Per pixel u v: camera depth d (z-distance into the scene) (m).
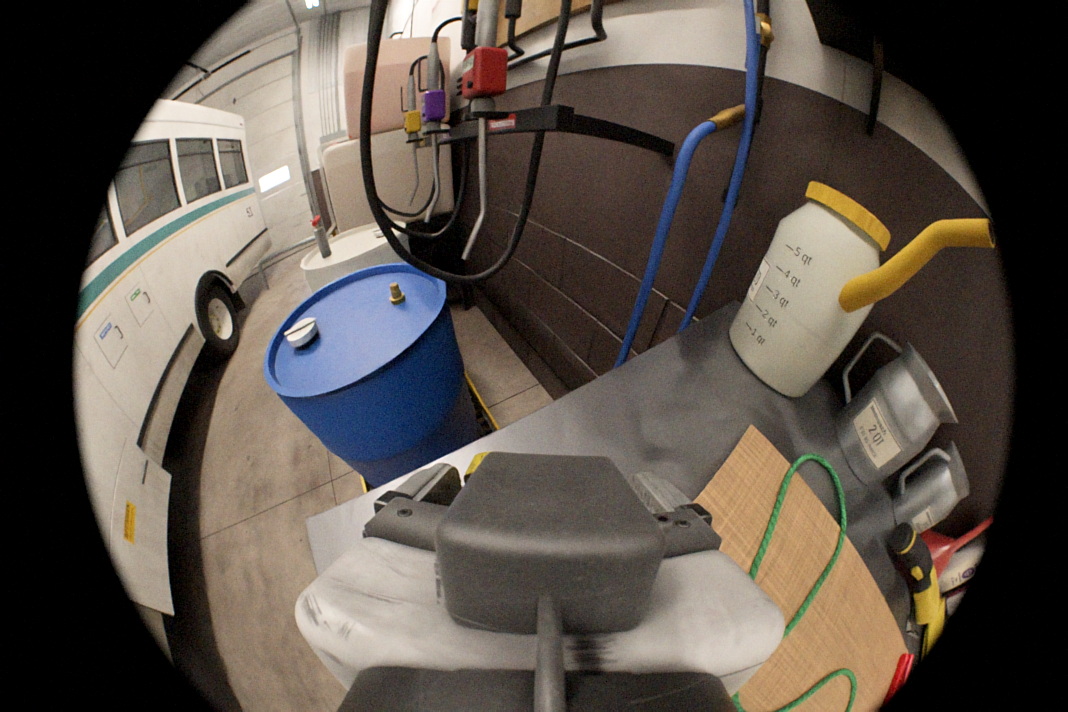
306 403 0.339
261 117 1.173
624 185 0.518
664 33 0.195
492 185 1.013
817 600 0.092
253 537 0.603
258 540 0.607
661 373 0.273
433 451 0.604
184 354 0.653
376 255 0.749
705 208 0.392
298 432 1.056
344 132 2.492
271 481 0.832
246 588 0.408
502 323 1.548
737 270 0.396
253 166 1.700
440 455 0.637
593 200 0.619
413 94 0.558
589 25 0.272
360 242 0.833
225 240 1.155
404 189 1.064
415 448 0.545
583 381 1.034
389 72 0.554
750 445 0.211
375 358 0.413
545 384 1.357
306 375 0.372
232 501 0.664
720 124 0.182
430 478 0.100
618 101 0.391
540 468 0.051
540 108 0.258
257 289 2.238
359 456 0.477
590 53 0.339
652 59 0.262
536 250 0.945
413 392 0.461
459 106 0.923
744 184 0.303
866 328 0.207
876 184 0.100
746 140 0.205
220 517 0.566
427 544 0.050
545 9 0.271
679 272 0.512
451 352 0.568
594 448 0.210
